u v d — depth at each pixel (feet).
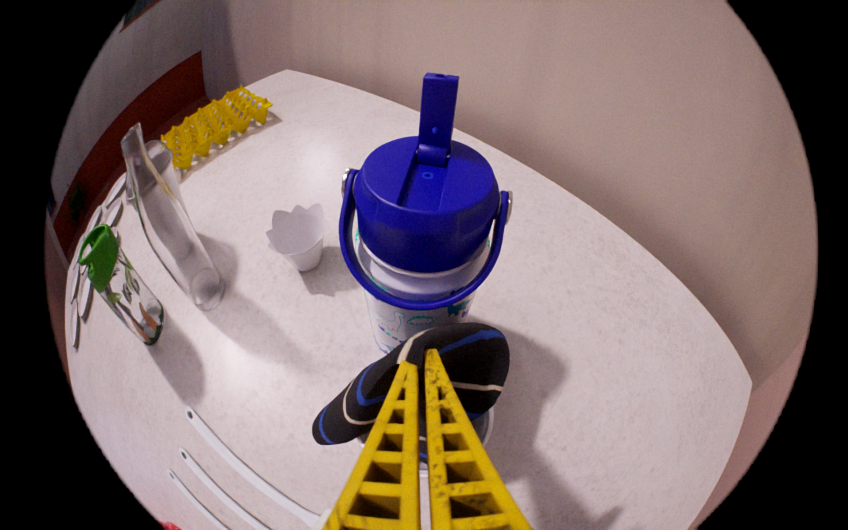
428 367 0.279
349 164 1.355
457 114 1.825
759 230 0.577
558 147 1.469
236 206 1.148
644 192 1.207
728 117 0.528
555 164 1.547
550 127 1.430
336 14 1.869
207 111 1.757
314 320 0.863
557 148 1.477
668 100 0.816
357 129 1.574
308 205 1.170
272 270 0.960
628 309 0.951
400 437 0.183
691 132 0.801
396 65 1.887
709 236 0.954
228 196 1.189
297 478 0.532
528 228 1.171
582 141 1.338
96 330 0.487
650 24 0.594
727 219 0.804
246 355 0.752
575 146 1.387
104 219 0.964
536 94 1.363
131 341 0.613
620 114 1.082
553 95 1.296
